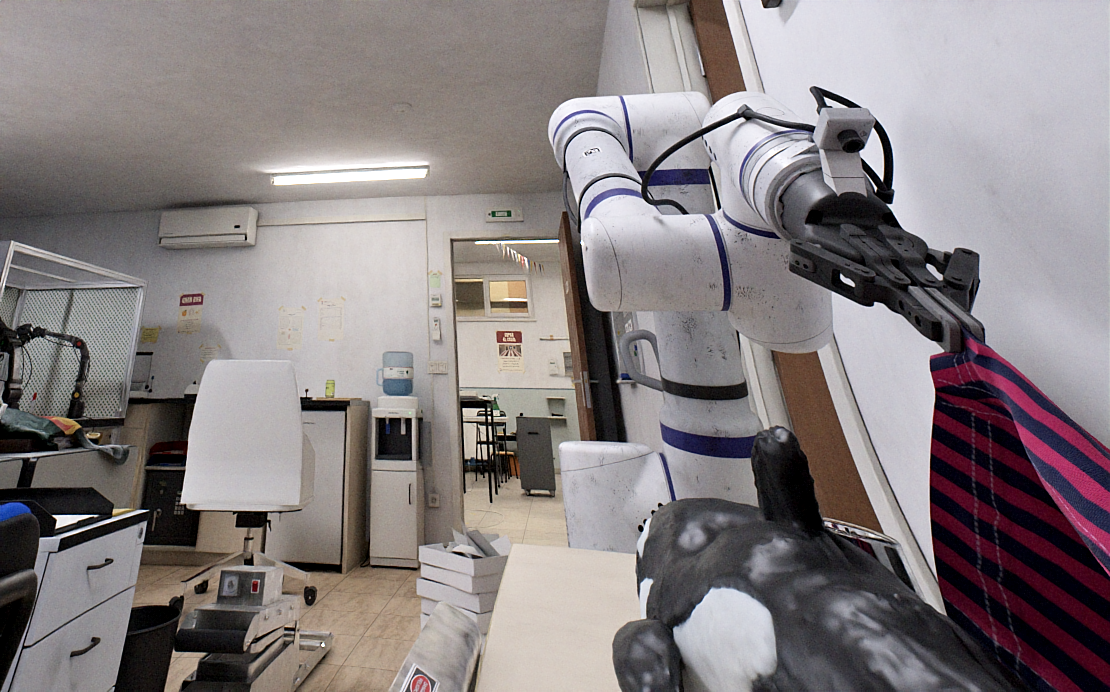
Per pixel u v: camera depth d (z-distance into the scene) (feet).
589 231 2.601
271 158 16.547
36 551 2.923
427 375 17.338
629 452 3.823
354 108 13.631
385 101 13.285
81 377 14.604
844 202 1.943
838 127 1.946
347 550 14.504
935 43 2.250
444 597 10.919
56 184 18.619
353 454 15.531
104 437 16.452
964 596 1.537
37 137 15.267
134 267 20.288
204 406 12.875
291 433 12.630
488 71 11.980
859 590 1.356
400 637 10.830
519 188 18.565
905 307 1.646
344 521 14.689
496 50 11.246
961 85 2.149
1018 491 1.510
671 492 3.702
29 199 20.044
